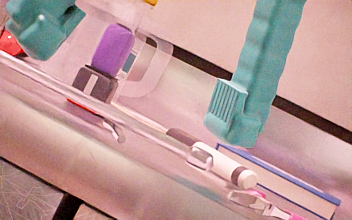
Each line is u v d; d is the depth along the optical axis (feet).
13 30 1.474
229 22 3.505
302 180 3.083
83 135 1.431
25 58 3.138
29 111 1.448
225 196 1.551
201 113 3.381
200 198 1.389
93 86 1.967
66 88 1.697
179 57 3.678
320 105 3.418
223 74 3.640
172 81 3.410
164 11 3.556
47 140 1.439
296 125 3.313
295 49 3.451
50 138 1.439
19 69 1.712
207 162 1.643
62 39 1.452
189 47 3.527
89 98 1.691
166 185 1.399
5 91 1.466
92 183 1.421
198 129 3.379
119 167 1.415
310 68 3.435
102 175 1.419
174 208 1.394
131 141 1.732
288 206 2.192
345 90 3.405
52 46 1.441
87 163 1.425
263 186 2.461
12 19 1.443
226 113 1.749
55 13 1.455
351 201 3.258
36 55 1.443
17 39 1.432
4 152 1.451
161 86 3.417
